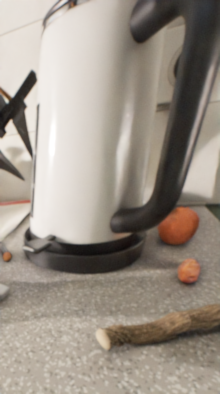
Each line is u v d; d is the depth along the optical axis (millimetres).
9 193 583
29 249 234
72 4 167
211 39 124
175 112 146
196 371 141
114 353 160
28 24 393
